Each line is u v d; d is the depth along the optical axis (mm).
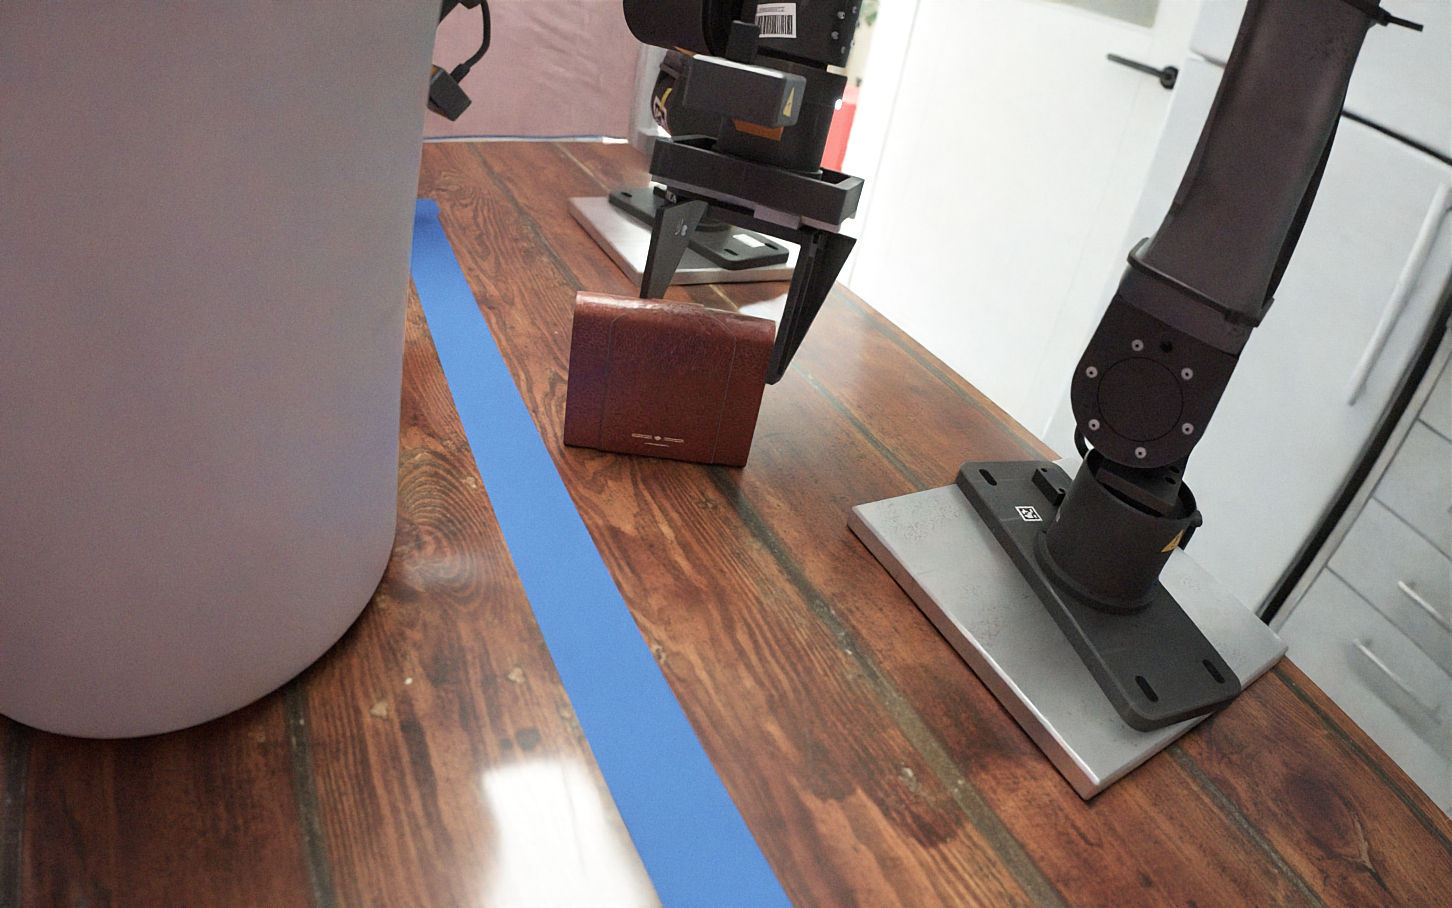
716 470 441
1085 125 1550
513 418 450
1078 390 330
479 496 389
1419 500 908
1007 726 316
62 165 126
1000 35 1712
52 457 158
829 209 370
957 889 249
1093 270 1597
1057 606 355
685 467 438
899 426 514
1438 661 880
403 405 443
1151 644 336
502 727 281
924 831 269
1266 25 231
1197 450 1218
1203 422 298
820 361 573
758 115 314
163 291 159
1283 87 235
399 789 250
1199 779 298
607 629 331
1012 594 369
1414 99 794
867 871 252
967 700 326
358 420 249
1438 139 776
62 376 150
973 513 421
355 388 240
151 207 146
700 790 272
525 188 804
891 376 573
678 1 380
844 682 326
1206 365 290
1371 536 983
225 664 233
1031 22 1622
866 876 251
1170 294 288
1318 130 234
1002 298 1849
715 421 427
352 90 182
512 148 932
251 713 260
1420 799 288
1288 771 304
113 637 198
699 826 260
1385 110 837
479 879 228
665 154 384
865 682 328
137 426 170
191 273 162
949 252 1991
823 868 252
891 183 2155
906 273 2153
